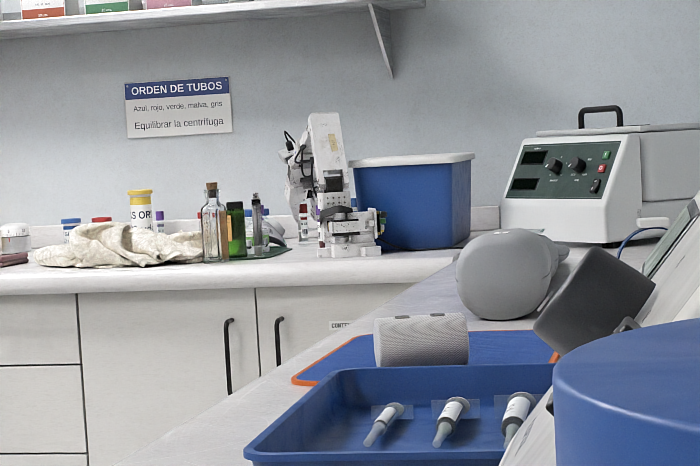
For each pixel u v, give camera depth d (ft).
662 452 0.509
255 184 9.972
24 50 10.292
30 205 10.375
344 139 9.801
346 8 9.357
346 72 9.761
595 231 7.656
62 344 8.322
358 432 3.180
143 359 8.214
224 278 7.924
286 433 2.889
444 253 7.922
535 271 4.938
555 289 5.845
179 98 10.032
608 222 7.595
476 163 9.605
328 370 4.022
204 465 2.966
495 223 9.541
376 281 7.739
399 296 5.909
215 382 8.124
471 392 3.432
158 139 10.111
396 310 5.437
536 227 8.079
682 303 0.881
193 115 10.018
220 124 9.978
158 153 10.119
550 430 1.169
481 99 9.564
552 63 9.438
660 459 0.510
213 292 8.084
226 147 10.000
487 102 9.556
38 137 10.320
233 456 3.036
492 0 9.496
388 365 3.870
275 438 2.801
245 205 10.001
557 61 9.429
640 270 1.555
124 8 9.574
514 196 8.263
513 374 3.416
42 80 10.278
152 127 10.095
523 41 9.470
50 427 8.381
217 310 8.087
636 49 9.307
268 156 9.935
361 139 9.774
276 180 9.935
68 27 9.608
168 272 8.010
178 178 10.099
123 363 8.244
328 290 7.929
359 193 8.325
